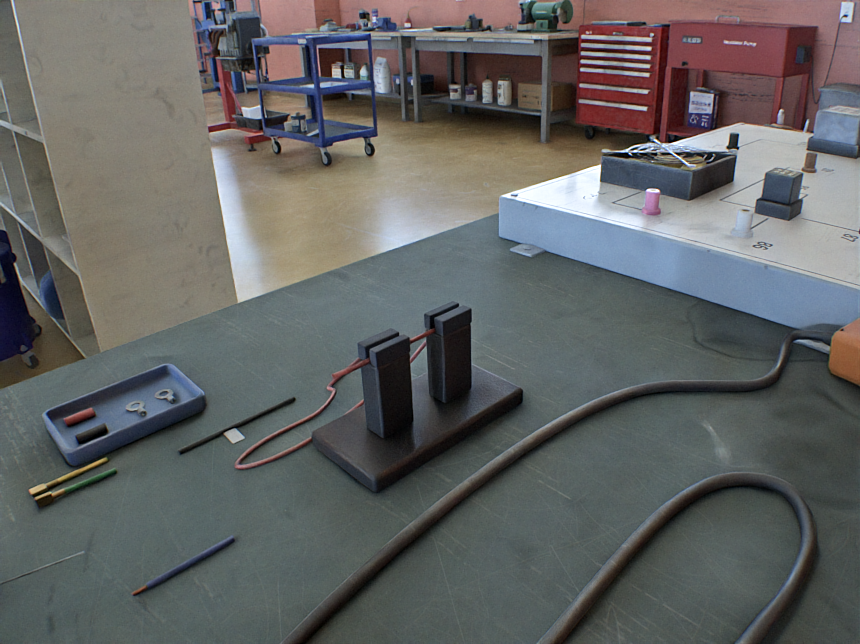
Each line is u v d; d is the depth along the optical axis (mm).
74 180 1644
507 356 463
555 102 5143
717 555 290
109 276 1789
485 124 5748
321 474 355
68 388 442
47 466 364
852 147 797
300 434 388
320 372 452
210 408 416
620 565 282
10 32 1753
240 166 4617
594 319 510
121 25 1599
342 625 266
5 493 343
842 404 392
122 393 426
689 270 535
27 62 1476
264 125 4842
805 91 3950
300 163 4610
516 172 4154
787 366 436
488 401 392
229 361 470
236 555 302
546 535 308
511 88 5456
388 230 3200
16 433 394
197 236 1940
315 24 7133
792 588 260
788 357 446
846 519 304
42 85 1517
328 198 3757
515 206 654
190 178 1867
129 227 1786
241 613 272
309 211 3540
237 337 503
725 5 4262
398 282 588
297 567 295
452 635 260
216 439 385
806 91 3954
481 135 5294
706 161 654
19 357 2157
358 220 3361
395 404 359
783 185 570
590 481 341
